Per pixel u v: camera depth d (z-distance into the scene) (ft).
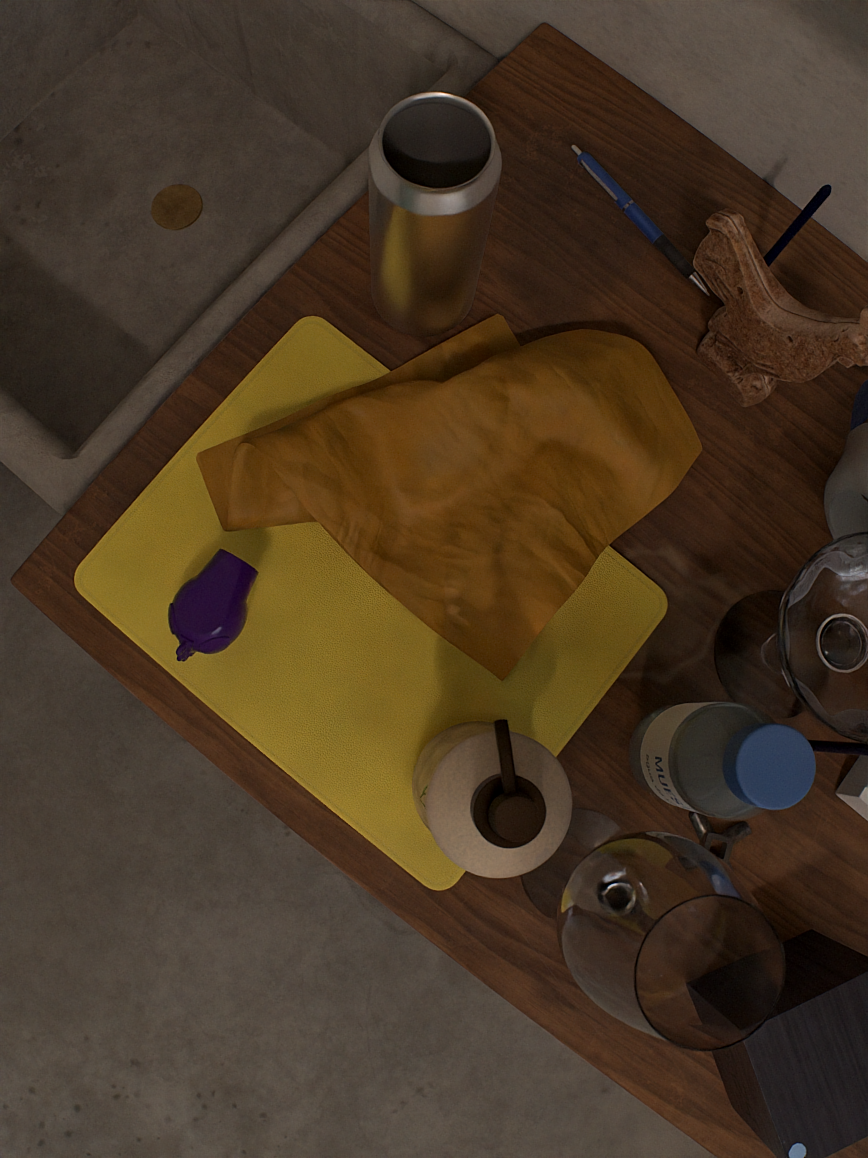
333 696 1.732
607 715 1.774
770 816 1.766
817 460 1.887
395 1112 4.231
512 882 1.713
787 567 1.846
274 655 1.735
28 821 4.320
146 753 4.415
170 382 2.017
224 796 4.412
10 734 4.378
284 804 1.706
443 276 1.580
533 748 1.336
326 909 4.363
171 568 1.746
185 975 4.264
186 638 1.591
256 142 3.009
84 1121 4.113
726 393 1.894
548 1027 1.676
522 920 1.704
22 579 1.734
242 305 2.056
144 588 1.737
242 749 1.716
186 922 4.305
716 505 1.855
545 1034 4.340
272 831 4.403
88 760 4.389
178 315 2.894
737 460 1.873
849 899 1.751
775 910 1.738
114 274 2.901
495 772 1.290
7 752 4.363
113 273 2.901
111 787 4.377
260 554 1.763
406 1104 4.241
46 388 2.827
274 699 1.723
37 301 2.869
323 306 1.861
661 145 1.979
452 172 1.589
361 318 1.863
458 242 1.471
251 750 1.717
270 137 3.015
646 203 1.952
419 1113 4.238
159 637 1.725
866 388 1.801
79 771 4.377
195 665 1.722
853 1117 1.416
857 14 1.485
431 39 2.207
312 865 4.391
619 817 1.746
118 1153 4.101
